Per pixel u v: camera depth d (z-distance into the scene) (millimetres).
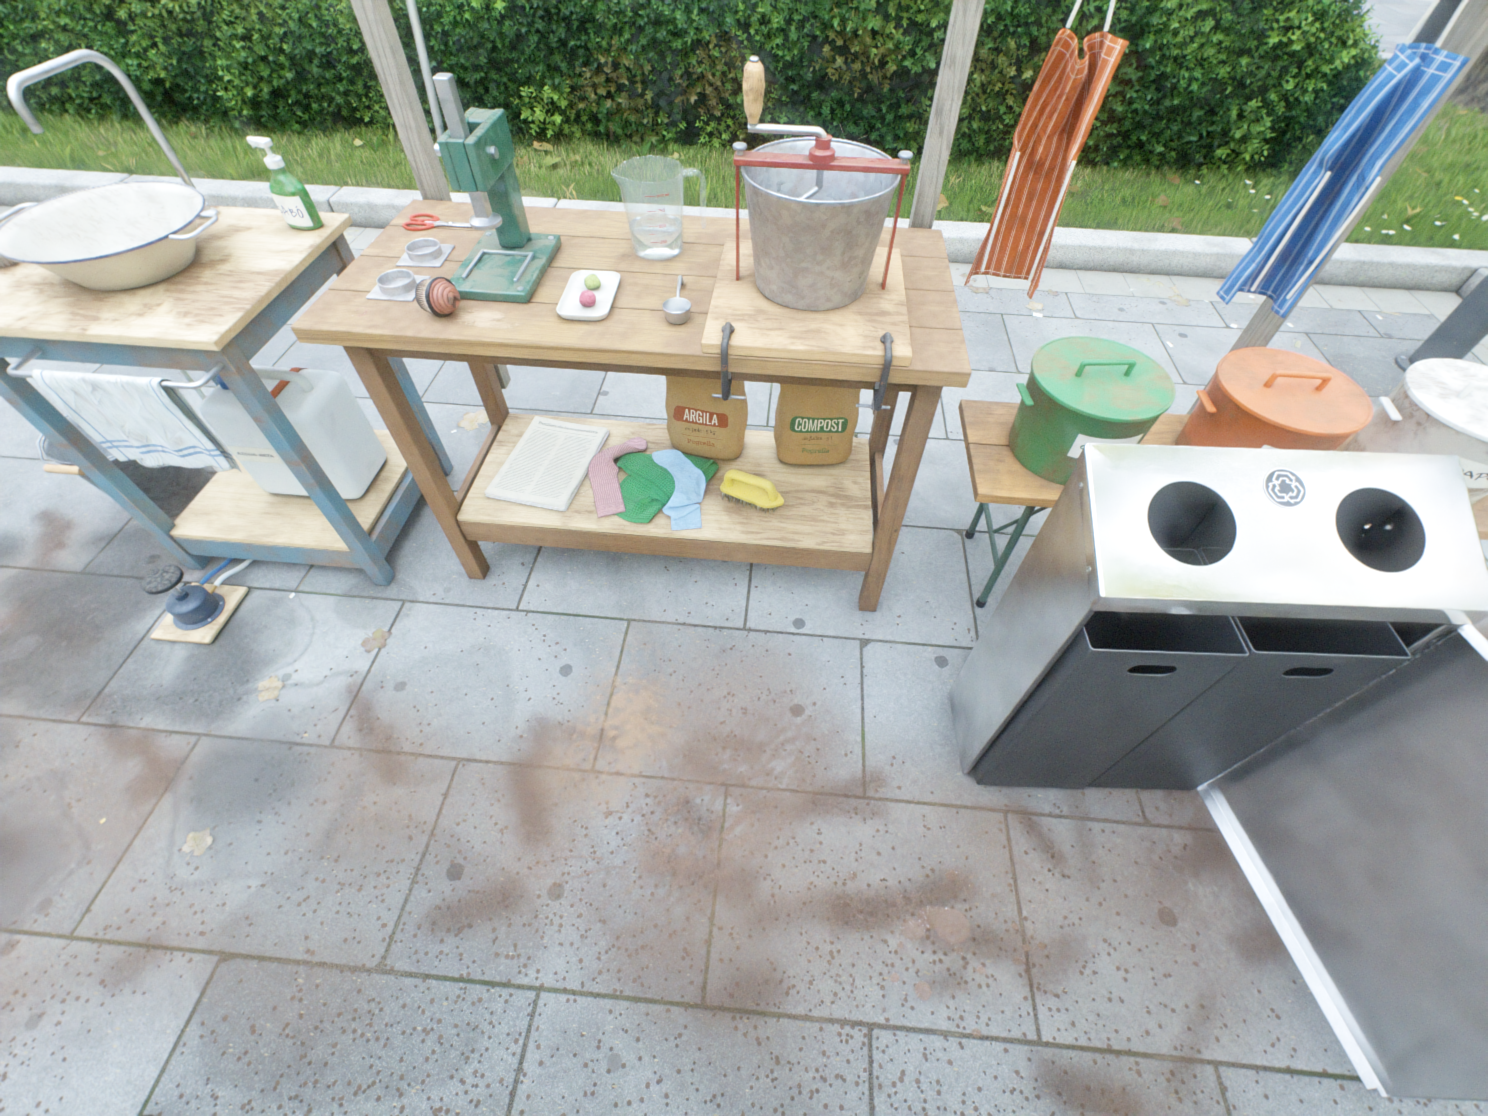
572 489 1603
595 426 1751
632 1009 1159
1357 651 1031
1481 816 923
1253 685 1024
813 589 1747
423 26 3018
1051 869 1315
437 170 1372
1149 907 1276
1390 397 1343
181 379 2272
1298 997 1187
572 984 1181
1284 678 1004
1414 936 1029
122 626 1637
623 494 1615
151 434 1247
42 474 1969
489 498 1603
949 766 1447
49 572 1739
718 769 1433
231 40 3092
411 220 1331
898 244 1306
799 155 1012
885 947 1225
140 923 1229
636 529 1548
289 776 1408
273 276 1264
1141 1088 1102
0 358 1267
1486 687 902
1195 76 2888
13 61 3313
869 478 1670
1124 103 3007
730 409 1568
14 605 1671
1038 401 1297
